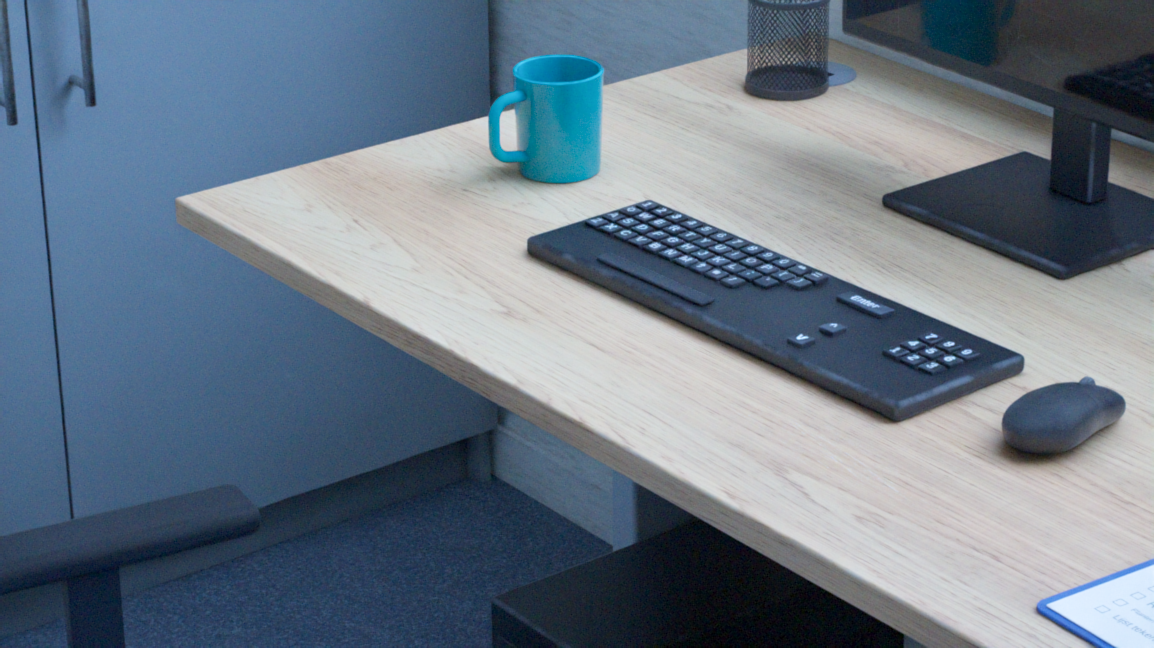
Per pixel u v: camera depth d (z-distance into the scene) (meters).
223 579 3.445
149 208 3.203
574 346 2.249
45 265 3.143
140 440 3.296
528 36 3.393
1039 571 1.906
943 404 2.144
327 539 3.535
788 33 2.747
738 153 2.642
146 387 3.277
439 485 3.660
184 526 2.133
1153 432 2.096
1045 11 2.419
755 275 2.326
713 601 2.648
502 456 3.664
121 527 2.128
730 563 2.715
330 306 2.379
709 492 2.017
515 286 2.361
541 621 2.618
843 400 2.153
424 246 2.443
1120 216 2.455
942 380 2.145
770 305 2.278
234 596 3.406
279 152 3.287
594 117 2.565
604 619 2.620
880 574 1.904
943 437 2.093
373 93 3.343
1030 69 2.451
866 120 2.721
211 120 3.217
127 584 3.406
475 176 2.596
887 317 2.254
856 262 2.399
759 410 2.138
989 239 2.416
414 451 3.556
